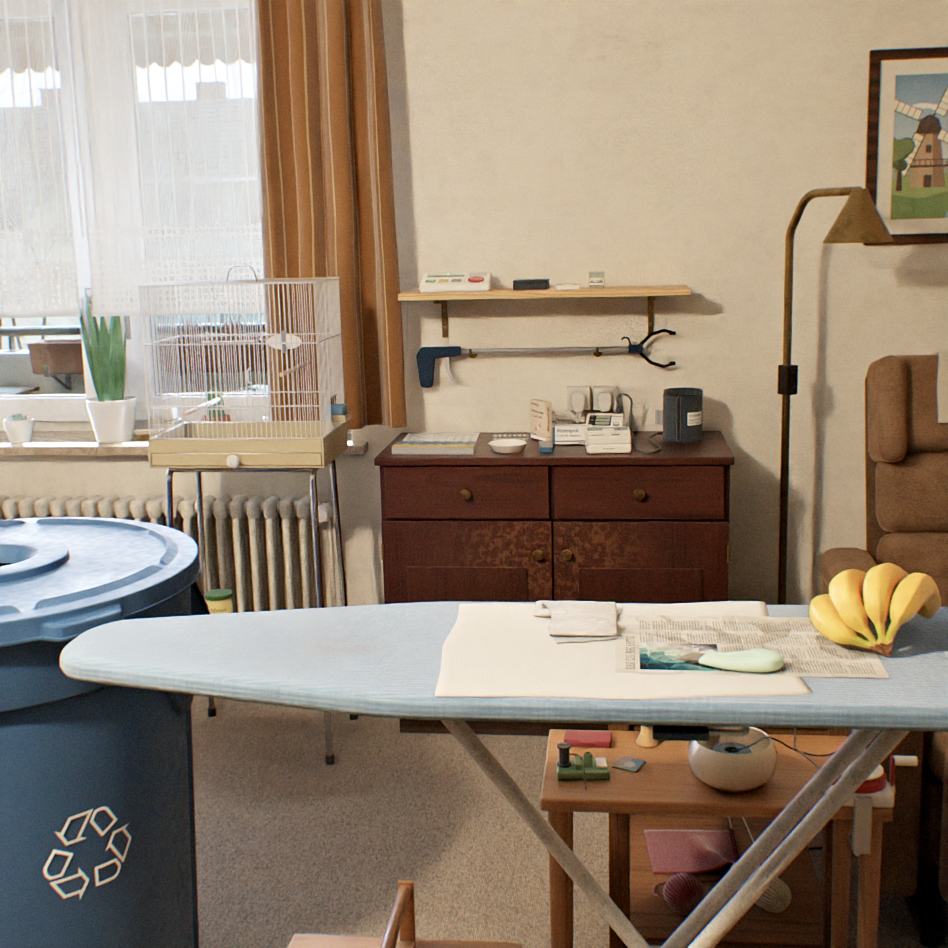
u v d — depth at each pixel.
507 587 3.271
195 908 2.291
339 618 1.602
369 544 3.729
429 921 2.497
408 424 3.647
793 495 3.554
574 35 3.393
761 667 1.360
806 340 3.470
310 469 3.159
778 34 3.331
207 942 2.443
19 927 1.867
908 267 3.402
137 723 1.952
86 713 1.868
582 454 3.214
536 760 3.239
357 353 3.446
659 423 3.363
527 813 1.514
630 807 1.790
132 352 3.918
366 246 3.447
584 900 2.560
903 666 1.380
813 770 1.875
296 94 3.313
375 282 3.456
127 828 1.957
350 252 3.386
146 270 3.544
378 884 2.643
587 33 3.388
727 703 1.290
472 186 3.499
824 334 3.461
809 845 2.763
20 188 3.568
